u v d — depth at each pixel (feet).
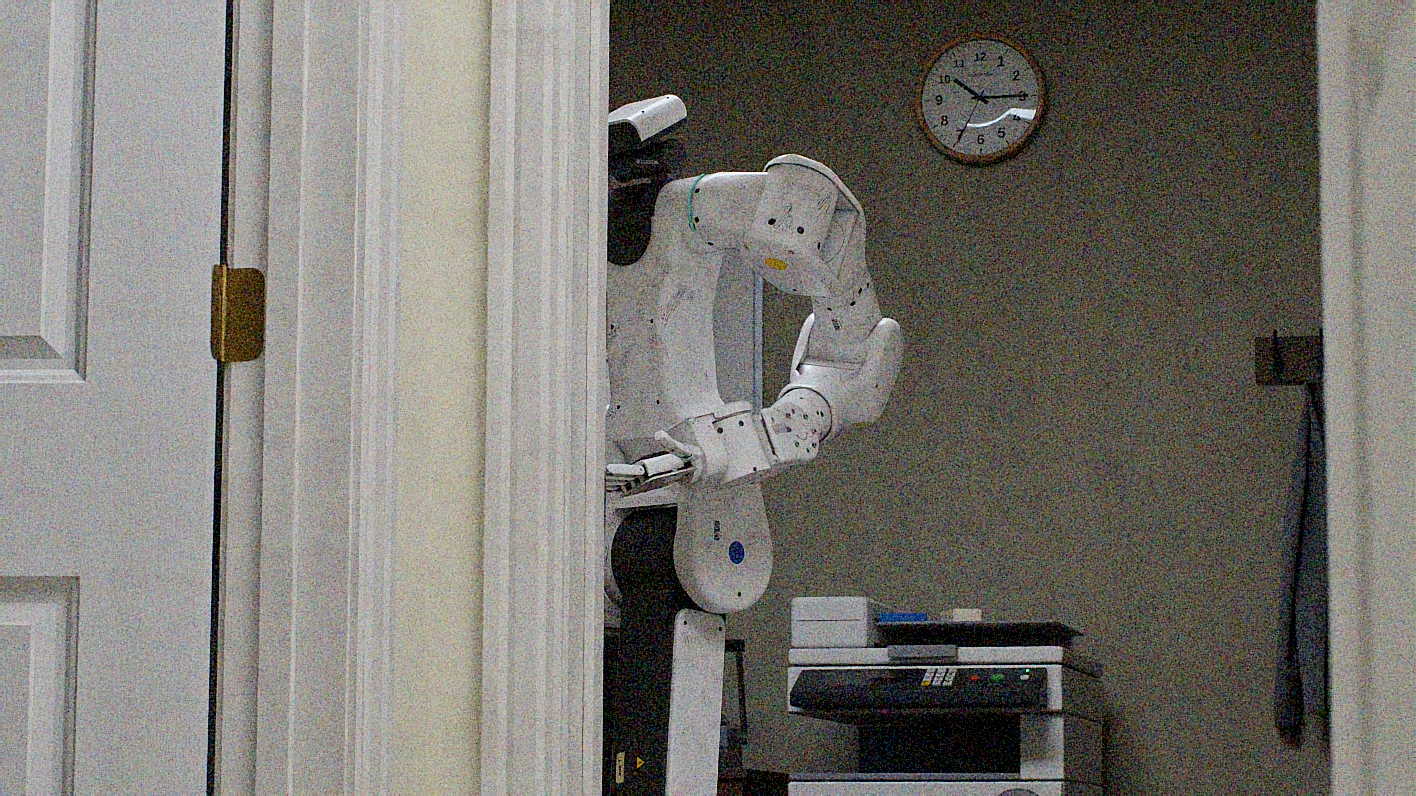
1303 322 24.579
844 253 14.594
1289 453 24.480
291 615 10.253
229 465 10.405
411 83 10.962
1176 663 24.481
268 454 10.339
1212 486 24.585
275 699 10.230
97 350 10.334
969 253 25.257
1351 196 3.360
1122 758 24.487
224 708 10.305
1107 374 24.882
